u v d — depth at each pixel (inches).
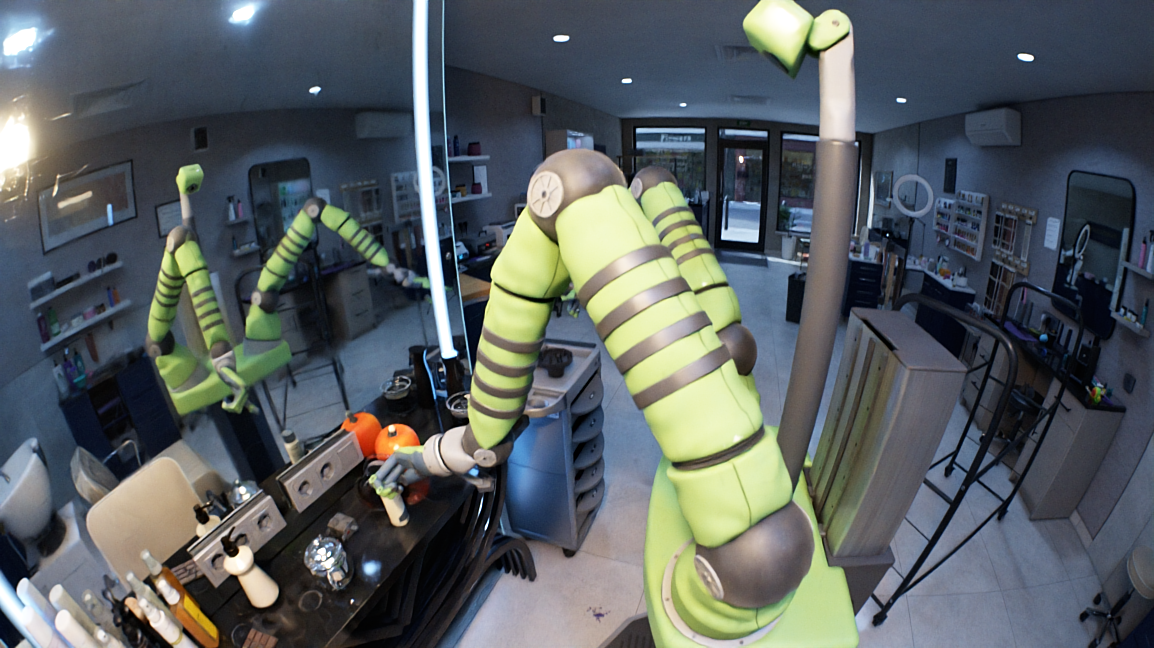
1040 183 69.97
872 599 51.73
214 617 18.80
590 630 54.28
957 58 63.05
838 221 16.62
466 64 119.11
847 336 22.99
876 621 46.20
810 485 26.57
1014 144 79.39
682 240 31.68
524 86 164.12
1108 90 28.53
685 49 110.05
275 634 19.56
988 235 105.48
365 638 26.78
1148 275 27.65
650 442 98.96
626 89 181.92
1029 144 71.74
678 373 13.40
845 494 20.52
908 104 128.38
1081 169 49.27
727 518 12.78
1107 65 21.53
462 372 46.08
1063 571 37.89
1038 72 45.58
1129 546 23.96
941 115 128.66
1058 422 51.35
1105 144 36.90
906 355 16.30
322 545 24.49
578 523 66.06
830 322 18.52
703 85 164.41
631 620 46.46
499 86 146.95
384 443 36.33
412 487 36.41
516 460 61.65
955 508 35.55
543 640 52.55
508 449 23.06
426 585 42.27
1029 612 35.24
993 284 99.82
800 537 12.68
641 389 14.28
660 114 273.70
